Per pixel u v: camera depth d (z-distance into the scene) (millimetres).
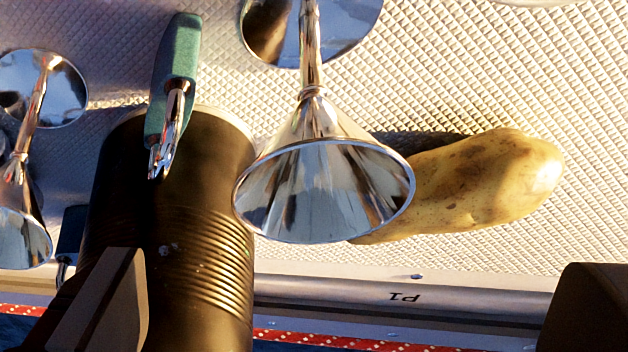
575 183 297
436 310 460
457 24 236
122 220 275
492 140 261
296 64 266
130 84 301
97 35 279
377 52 255
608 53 234
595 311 73
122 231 271
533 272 370
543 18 227
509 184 254
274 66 271
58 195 405
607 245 333
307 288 473
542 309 429
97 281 97
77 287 104
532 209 262
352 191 209
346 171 210
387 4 235
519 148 254
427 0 230
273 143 192
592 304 74
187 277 248
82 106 320
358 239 315
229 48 269
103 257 105
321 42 251
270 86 284
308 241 218
